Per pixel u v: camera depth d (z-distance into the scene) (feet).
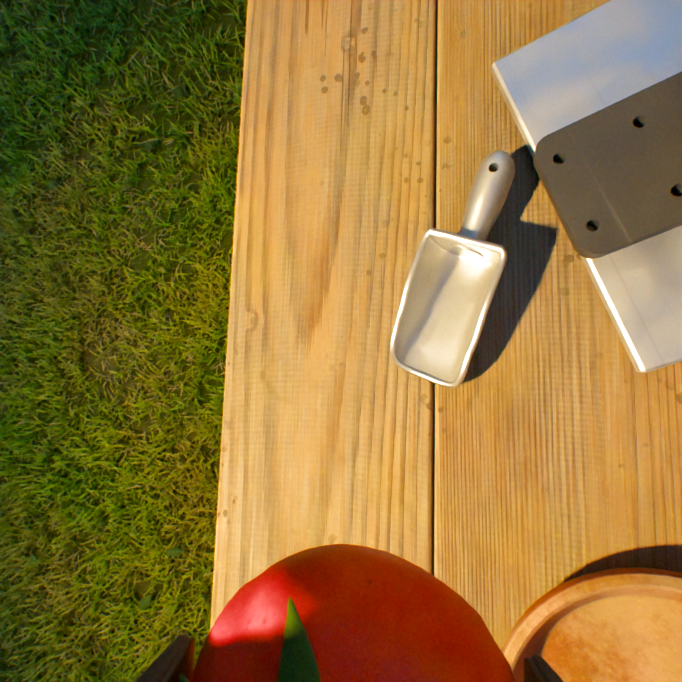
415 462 0.857
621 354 0.770
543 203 0.839
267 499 0.943
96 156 4.474
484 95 0.899
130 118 4.453
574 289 0.805
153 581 3.730
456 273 0.869
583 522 0.759
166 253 4.031
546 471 0.785
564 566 0.760
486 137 0.887
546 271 0.823
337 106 1.001
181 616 3.622
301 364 0.955
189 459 3.712
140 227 4.271
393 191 0.936
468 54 0.919
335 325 0.941
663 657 0.688
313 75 1.031
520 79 0.845
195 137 4.189
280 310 0.986
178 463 3.713
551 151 0.780
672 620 0.690
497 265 0.754
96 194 4.503
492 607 0.787
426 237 0.806
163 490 3.846
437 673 0.190
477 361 0.843
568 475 0.774
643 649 0.697
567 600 0.683
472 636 0.215
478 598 0.795
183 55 4.356
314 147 1.007
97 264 4.278
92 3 4.803
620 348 0.772
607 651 0.711
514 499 0.796
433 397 0.879
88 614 3.852
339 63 1.013
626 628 0.707
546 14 0.879
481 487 0.815
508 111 0.880
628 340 0.740
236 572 0.946
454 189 0.895
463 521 0.818
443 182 0.904
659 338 0.725
